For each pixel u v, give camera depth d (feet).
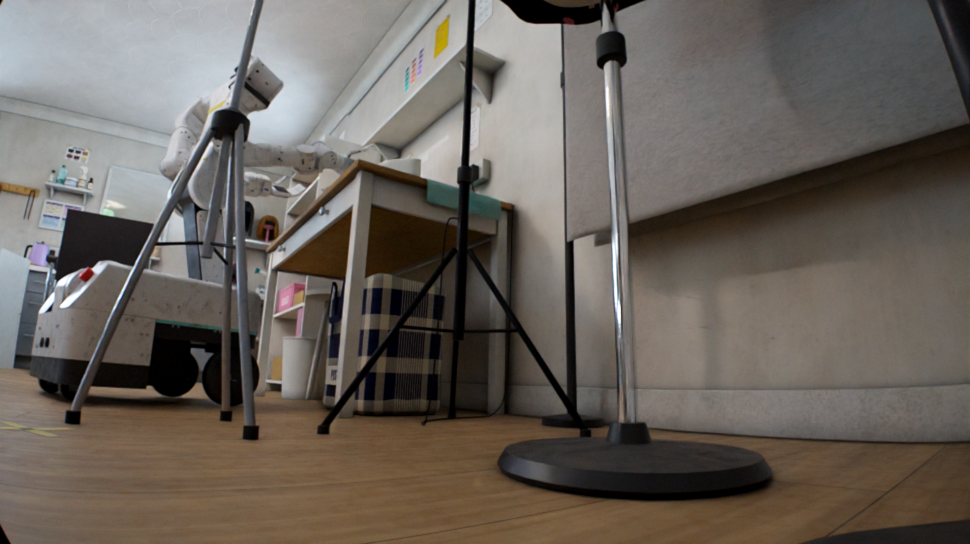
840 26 2.575
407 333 4.759
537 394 4.897
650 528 1.146
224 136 3.195
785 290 3.141
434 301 5.005
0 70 10.151
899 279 2.585
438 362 4.977
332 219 5.264
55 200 12.277
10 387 4.199
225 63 10.898
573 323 4.204
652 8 3.810
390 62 10.289
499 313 5.370
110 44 9.911
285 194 7.239
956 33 0.582
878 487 1.427
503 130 6.289
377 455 2.214
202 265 5.237
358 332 4.360
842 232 2.892
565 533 1.115
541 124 5.641
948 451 1.946
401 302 4.769
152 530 0.940
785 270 3.162
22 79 10.749
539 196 5.456
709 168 3.192
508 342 5.239
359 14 9.454
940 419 2.257
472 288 6.291
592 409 4.284
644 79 3.777
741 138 3.030
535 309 5.201
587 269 4.670
